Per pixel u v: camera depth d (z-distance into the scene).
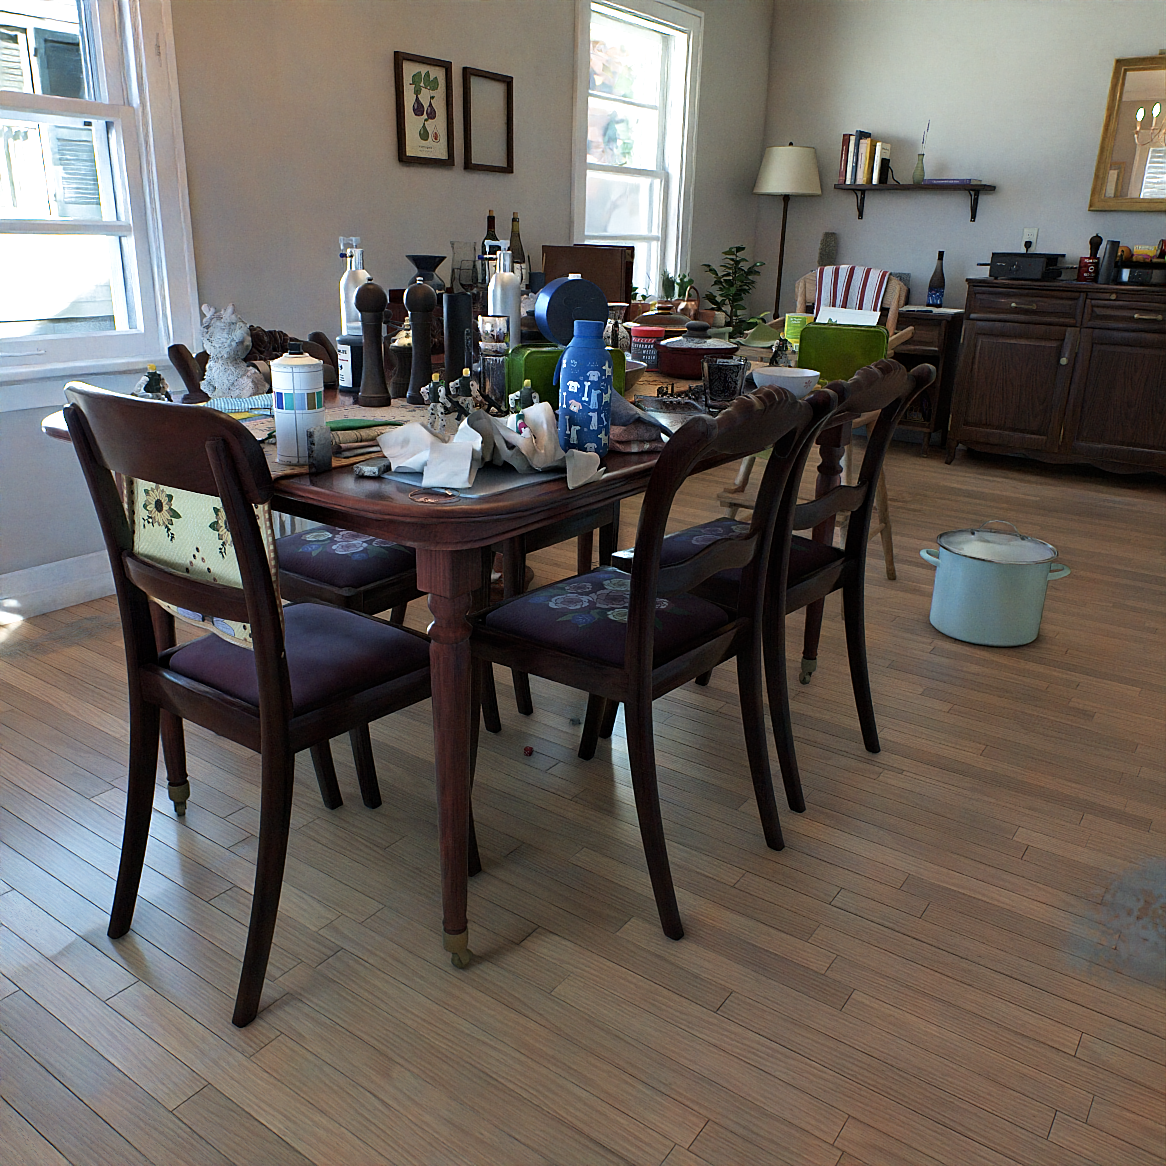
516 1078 1.355
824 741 2.284
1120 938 1.664
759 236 5.911
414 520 1.179
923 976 1.565
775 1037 1.437
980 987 1.546
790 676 2.615
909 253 5.453
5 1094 1.307
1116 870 1.845
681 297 5.359
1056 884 1.799
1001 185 5.115
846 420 2.232
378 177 3.562
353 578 1.893
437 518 1.178
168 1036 1.408
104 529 1.439
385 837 1.878
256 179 3.171
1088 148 4.860
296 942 1.598
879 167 5.277
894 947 1.627
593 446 1.416
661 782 2.096
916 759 2.217
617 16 4.551
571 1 4.191
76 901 1.678
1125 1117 1.323
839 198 5.593
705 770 2.146
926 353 5.105
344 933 1.622
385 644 1.563
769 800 1.853
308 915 1.661
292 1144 1.249
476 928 1.642
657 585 1.510
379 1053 1.390
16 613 2.817
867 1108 1.325
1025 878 1.815
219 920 1.643
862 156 5.298
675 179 5.150
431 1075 1.356
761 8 5.437
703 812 1.990
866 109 5.395
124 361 2.885
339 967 1.548
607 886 1.757
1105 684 2.624
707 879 1.784
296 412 1.325
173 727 1.839
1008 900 1.752
